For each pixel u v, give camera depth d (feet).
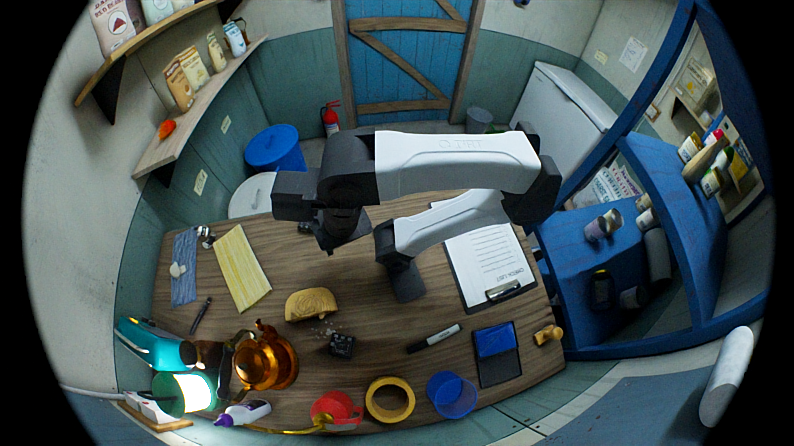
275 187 0.787
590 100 3.916
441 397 1.257
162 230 1.735
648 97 0.590
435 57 4.999
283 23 3.253
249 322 1.441
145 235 1.435
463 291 1.649
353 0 3.343
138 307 1.123
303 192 0.805
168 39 1.265
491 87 5.793
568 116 4.371
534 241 5.008
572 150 4.548
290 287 1.616
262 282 1.582
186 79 1.525
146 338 0.792
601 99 4.183
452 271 1.731
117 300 0.853
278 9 2.921
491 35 4.262
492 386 1.291
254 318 1.462
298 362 1.328
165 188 1.824
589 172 1.219
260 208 3.245
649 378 0.427
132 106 1.057
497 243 1.858
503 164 0.698
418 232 1.209
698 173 0.665
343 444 0.962
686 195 0.729
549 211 0.880
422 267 1.752
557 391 1.001
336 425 0.841
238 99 3.682
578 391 0.848
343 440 1.023
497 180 0.770
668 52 0.316
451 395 1.263
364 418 1.168
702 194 0.818
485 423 0.975
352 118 6.115
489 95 6.062
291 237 1.828
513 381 1.299
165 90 1.568
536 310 1.577
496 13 3.685
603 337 1.370
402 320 1.545
